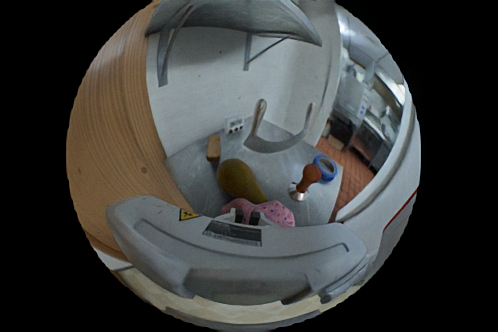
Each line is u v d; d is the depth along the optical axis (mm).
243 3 50
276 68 497
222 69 317
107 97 107
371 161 1428
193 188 266
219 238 60
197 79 282
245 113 534
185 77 250
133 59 91
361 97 1058
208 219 80
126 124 221
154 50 126
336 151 1846
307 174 213
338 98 1462
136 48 72
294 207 248
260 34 250
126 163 268
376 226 225
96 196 119
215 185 279
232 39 253
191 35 164
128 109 162
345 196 1155
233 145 385
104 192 174
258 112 245
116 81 110
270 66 459
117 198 247
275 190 281
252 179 229
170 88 238
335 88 505
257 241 62
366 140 1425
